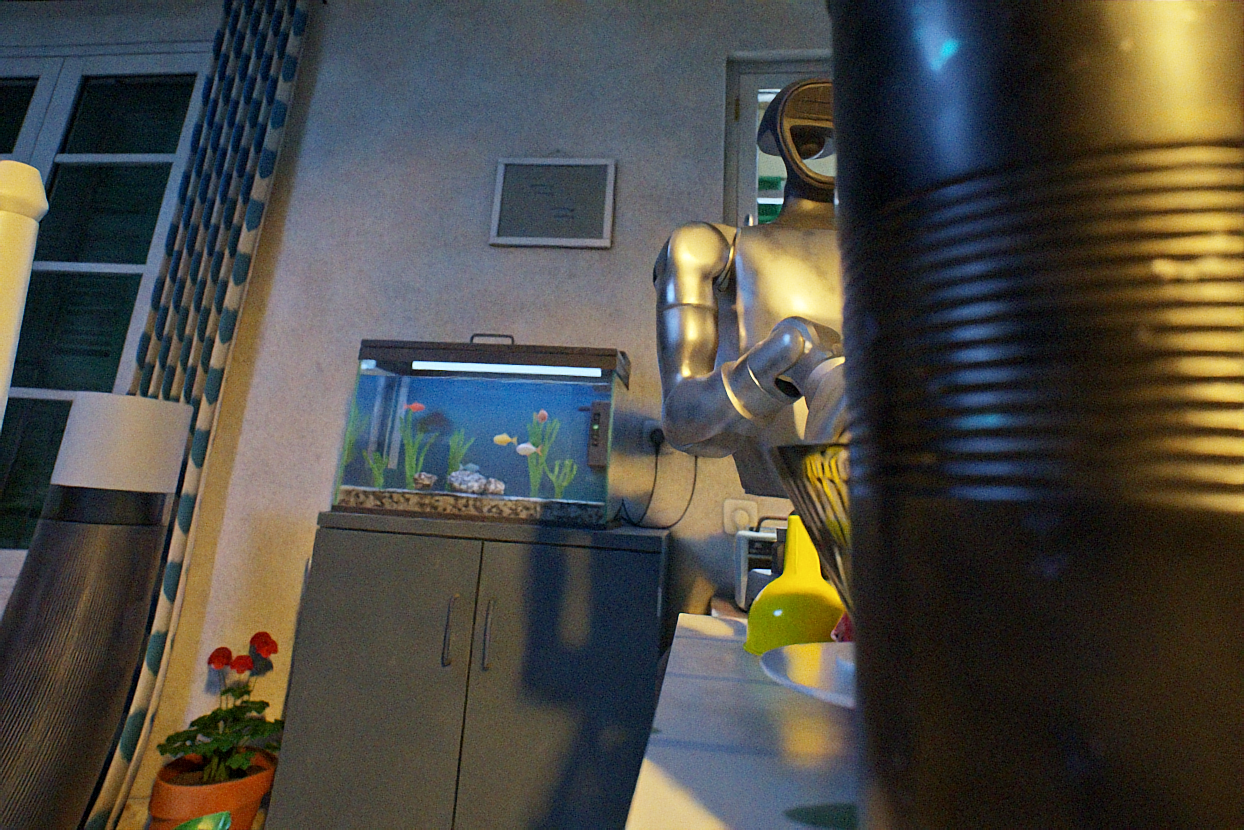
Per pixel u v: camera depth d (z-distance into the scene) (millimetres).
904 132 145
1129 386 107
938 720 113
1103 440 106
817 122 864
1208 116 115
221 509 2010
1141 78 119
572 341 2044
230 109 2306
